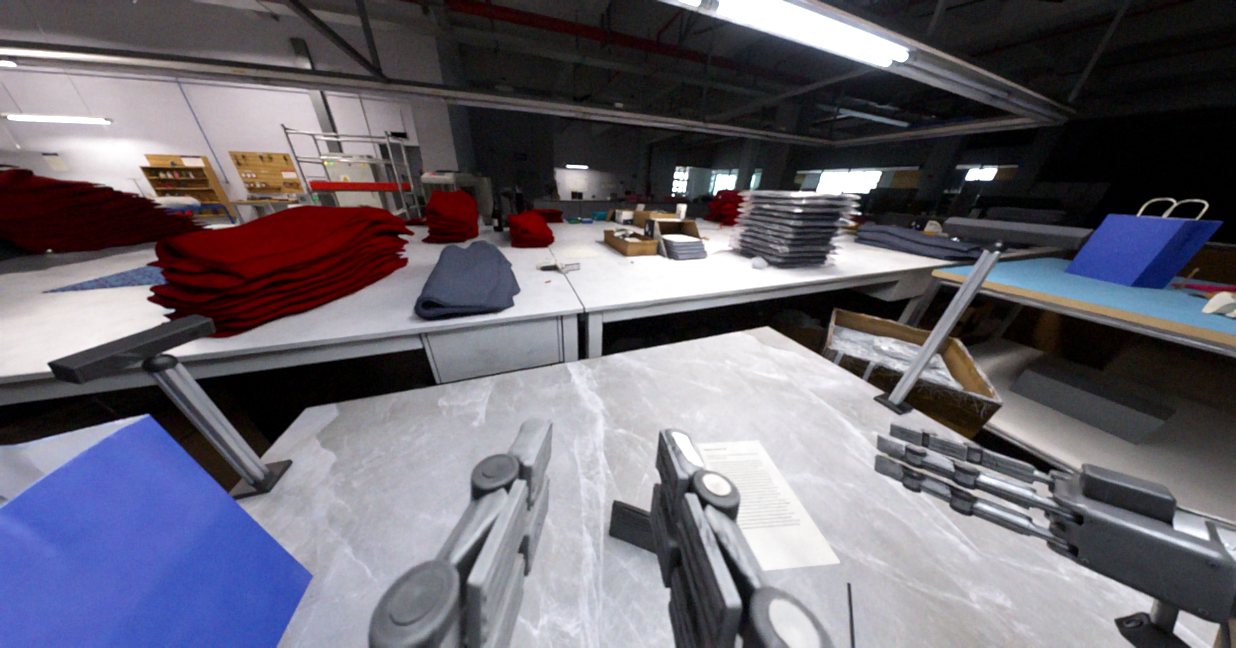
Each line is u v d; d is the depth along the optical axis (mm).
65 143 4362
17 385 481
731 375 773
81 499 178
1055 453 1080
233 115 4913
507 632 70
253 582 278
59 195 1201
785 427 604
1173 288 1174
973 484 241
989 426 1236
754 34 4745
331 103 5292
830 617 328
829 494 469
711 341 945
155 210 1548
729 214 2755
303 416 592
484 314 757
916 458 272
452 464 503
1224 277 2916
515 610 76
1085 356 1787
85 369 283
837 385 742
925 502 457
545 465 104
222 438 400
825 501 458
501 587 63
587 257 1400
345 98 5330
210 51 4516
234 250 666
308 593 334
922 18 4683
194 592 230
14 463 189
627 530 385
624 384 726
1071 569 369
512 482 80
